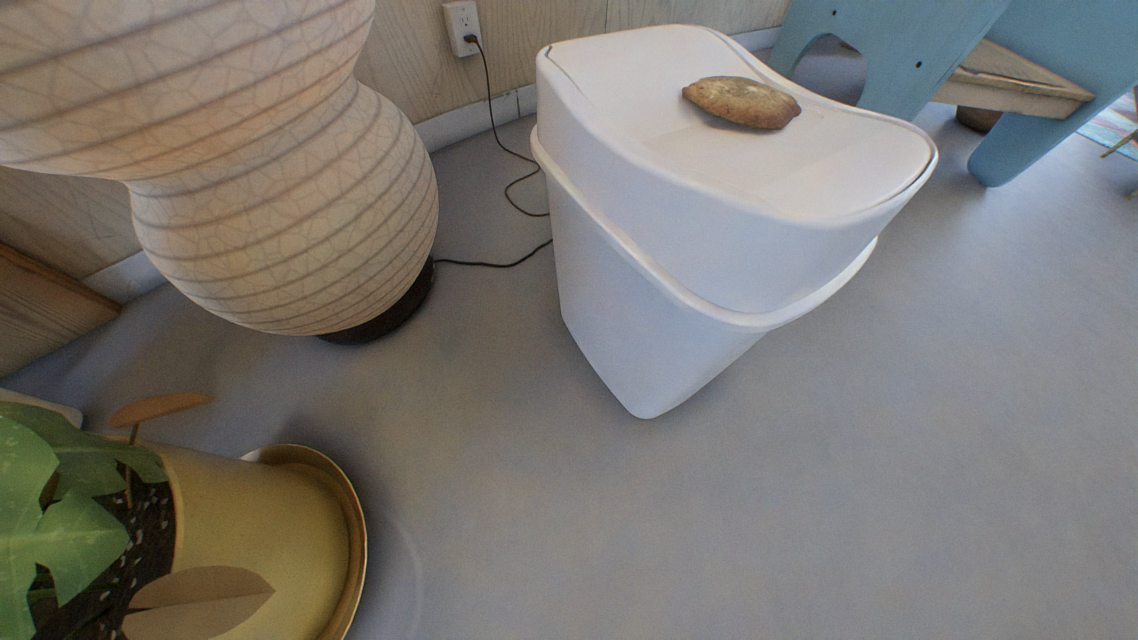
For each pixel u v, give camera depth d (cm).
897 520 44.1
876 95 79.1
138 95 17.7
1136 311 65.5
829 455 49.9
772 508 46.0
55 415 21.2
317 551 35.6
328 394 55.3
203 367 57.4
